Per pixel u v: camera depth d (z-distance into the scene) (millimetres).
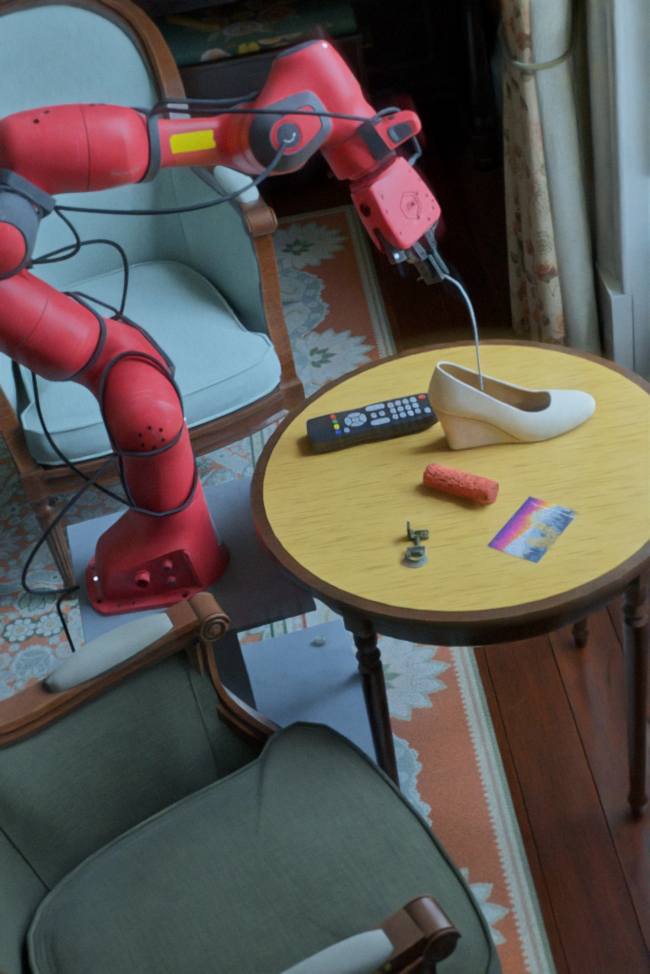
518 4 2716
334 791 1934
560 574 1941
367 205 2008
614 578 1922
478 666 2656
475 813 2403
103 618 2230
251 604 2203
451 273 3677
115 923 1826
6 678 2815
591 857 2311
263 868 1845
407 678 2653
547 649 2661
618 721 2509
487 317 3503
